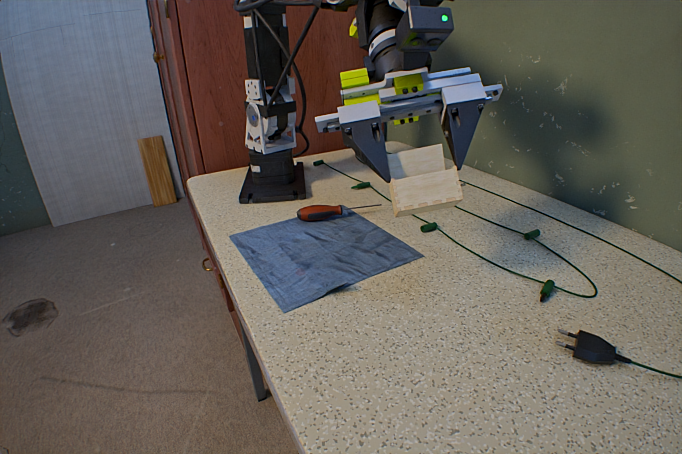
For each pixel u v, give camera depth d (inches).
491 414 10.72
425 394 11.54
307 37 33.59
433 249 19.60
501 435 10.06
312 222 22.87
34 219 89.11
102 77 82.56
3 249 79.62
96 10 75.81
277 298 16.14
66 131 83.13
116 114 87.62
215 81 31.26
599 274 16.94
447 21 11.80
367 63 15.34
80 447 37.13
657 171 18.98
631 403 10.47
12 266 72.54
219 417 41.78
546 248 19.32
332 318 14.93
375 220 22.96
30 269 71.42
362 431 10.46
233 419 41.57
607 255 18.43
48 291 64.39
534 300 15.48
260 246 20.33
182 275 68.89
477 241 20.23
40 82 75.82
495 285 16.57
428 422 10.63
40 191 85.11
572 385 11.40
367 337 13.91
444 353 13.06
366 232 21.45
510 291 16.13
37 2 68.11
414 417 10.80
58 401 42.59
